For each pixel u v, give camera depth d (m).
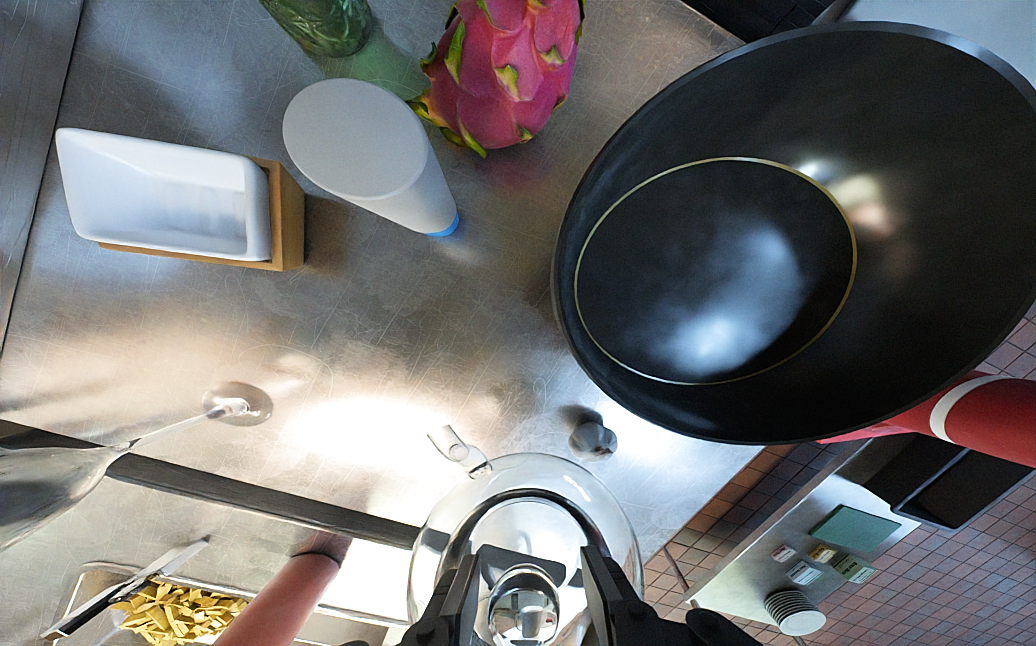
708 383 0.267
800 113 0.179
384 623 0.324
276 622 0.234
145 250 0.183
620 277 0.235
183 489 0.269
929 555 1.699
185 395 0.249
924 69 0.144
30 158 0.188
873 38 0.133
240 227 0.191
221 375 0.245
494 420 0.272
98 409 0.248
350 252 0.222
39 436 0.264
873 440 1.081
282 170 0.176
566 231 0.146
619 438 0.285
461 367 0.255
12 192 0.190
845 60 0.144
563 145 0.209
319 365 0.247
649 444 0.289
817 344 0.257
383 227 0.219
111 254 0.214
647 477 0.301
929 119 0.165
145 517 0.271
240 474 0.274
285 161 0.203
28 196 0.196
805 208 0.227
